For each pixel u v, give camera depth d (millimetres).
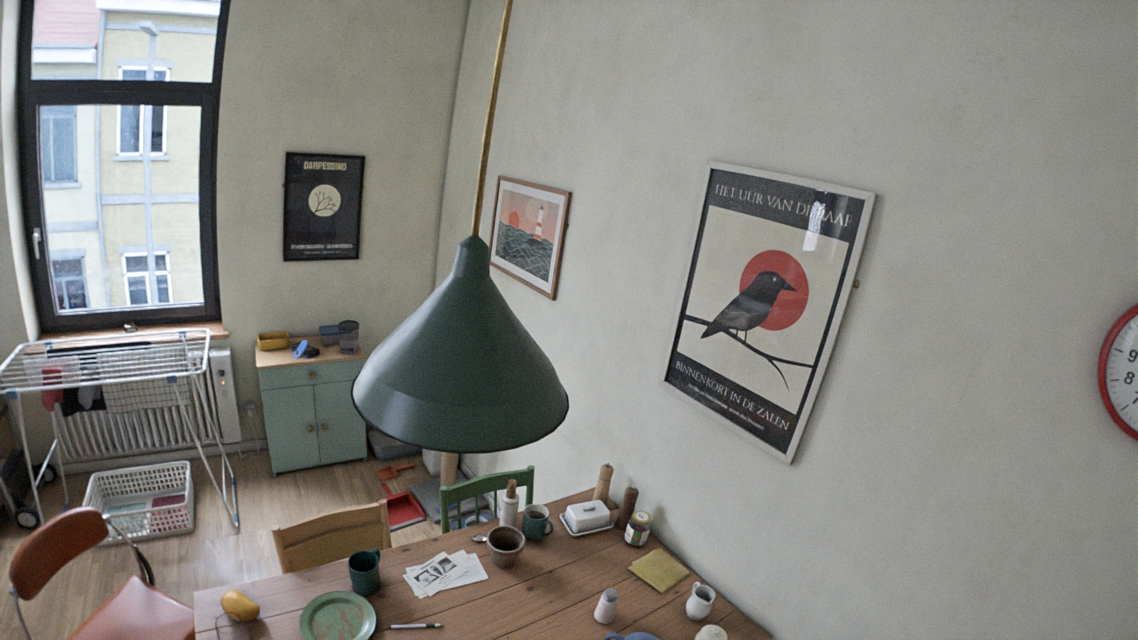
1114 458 606
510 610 1214
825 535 1113
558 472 2065
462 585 1265
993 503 792
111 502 1847
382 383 663
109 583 1452
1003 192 753
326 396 2487
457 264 707
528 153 2067
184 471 2255
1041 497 714
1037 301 722
